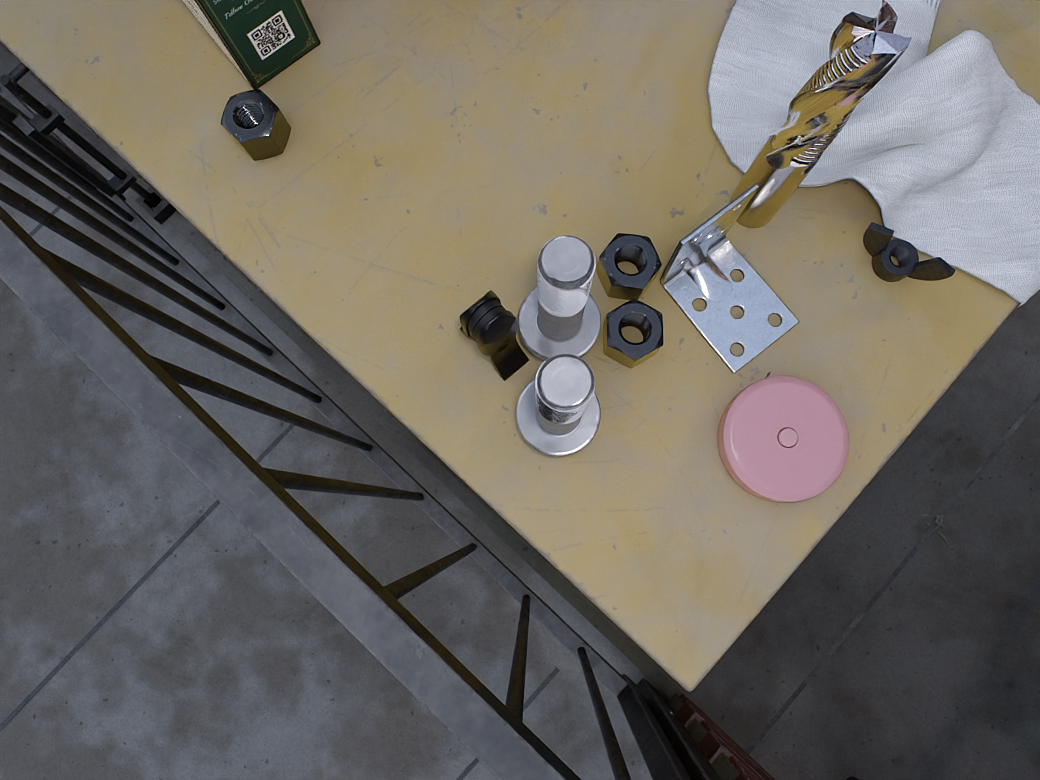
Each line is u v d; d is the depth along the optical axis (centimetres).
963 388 123.8
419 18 33.5
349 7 33.6
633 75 32.9
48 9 33.8
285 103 32.9
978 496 121.0
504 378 30.5
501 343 27.8
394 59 33.2
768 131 31.5
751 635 117.9
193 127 32.7
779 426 29.1
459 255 31.7
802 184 30.6
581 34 33.3
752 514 29.8
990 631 117.5
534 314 29.5
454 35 33.3
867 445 30.2
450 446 30.4
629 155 32.3
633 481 30.1
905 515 120.6
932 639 117.5
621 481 30.1
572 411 22.0
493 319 25.8
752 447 29.0
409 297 31.4
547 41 33.2
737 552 29.6
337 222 32.0
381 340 31.1
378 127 32.6
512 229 31.8
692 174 32.1
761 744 115.2
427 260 31.6
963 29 33.1
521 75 33.0
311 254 31.7
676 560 29.5
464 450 30.3
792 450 28.9
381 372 30.9
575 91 32.8
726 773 82.3
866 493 121.2
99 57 33.3
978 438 122.5
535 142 32.4
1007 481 121.3
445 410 30.6
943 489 121.2
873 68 20.7
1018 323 125.5
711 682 116.8
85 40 33.5
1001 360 124.5
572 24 33.3
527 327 29.4
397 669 38.4
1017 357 124.6
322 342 31.1
